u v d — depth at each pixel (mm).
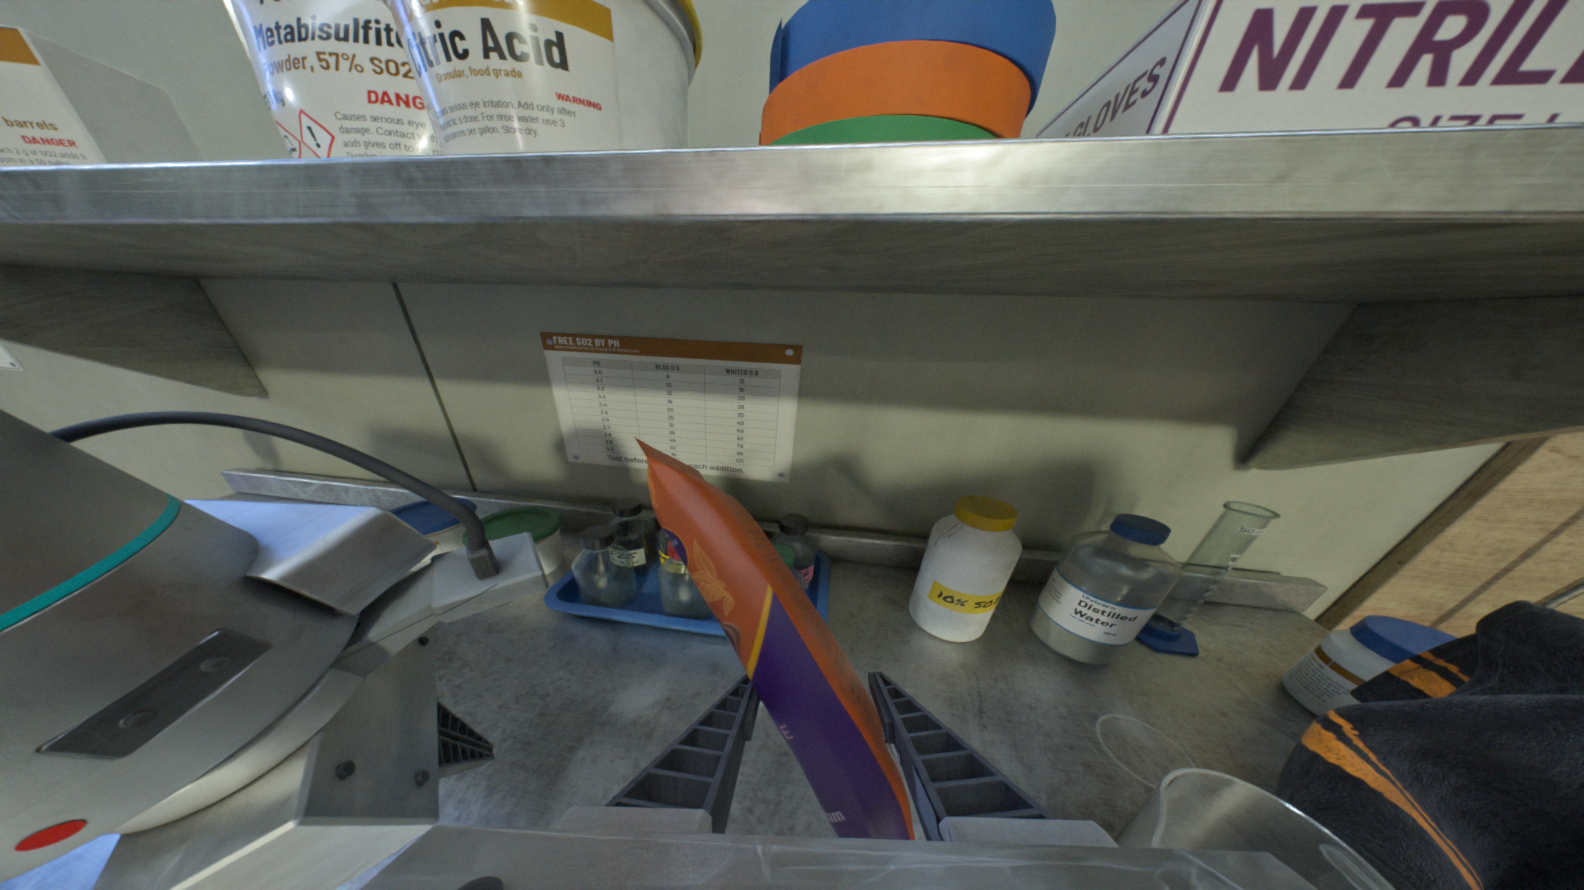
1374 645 277
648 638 356
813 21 130
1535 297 234
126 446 655
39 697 78
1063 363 371
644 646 347
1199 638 377
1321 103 118
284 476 577
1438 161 91
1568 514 350
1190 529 431
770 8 288
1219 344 345
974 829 63
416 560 148
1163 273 193
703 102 320
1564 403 220
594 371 451
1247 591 413
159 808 107
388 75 228
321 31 221
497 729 274
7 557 76
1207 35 114
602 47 156
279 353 512
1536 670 195
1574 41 107
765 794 241
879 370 401
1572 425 217
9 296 371
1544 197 91
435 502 133
